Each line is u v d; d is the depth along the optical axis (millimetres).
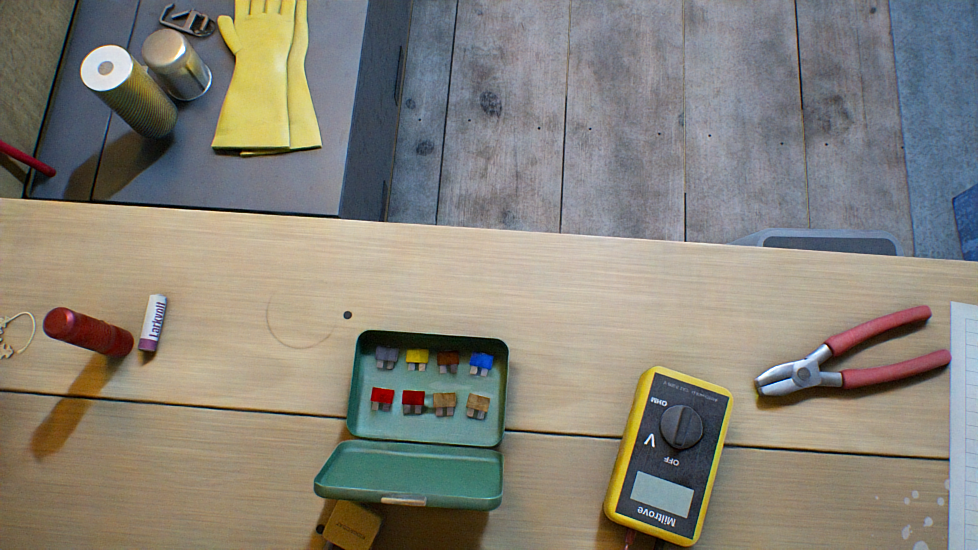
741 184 1616
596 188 1616
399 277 628
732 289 622
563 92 1683
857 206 1599
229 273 630
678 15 1739
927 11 1737
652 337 611
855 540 565
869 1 1748
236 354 610
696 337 611
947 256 1563
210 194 985
